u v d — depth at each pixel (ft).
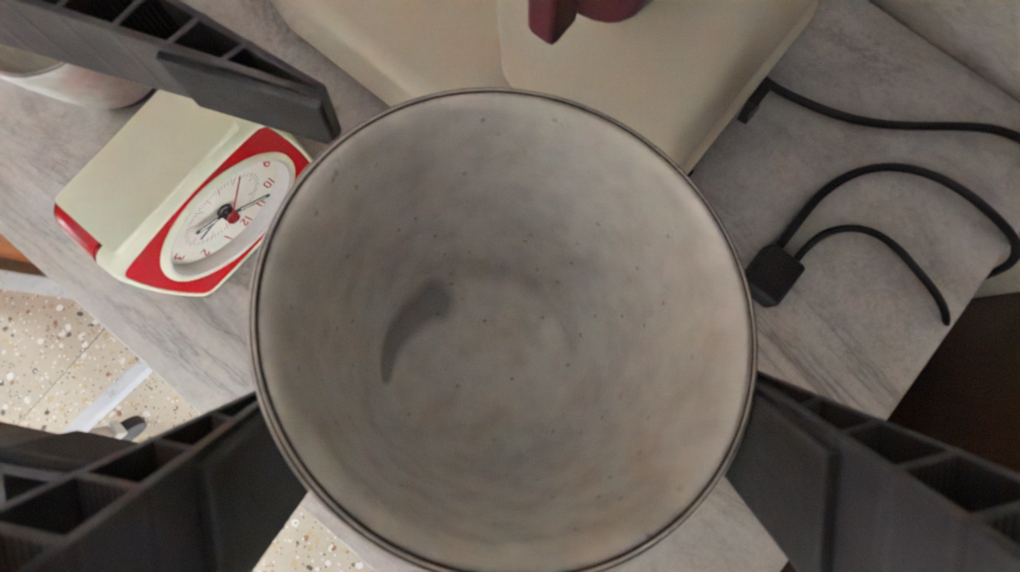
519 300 0.472
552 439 0.423
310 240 0.288
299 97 0.348
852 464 0.210
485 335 0.455
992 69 1.098
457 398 0.432
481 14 0.845
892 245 0.993
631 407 0.371
